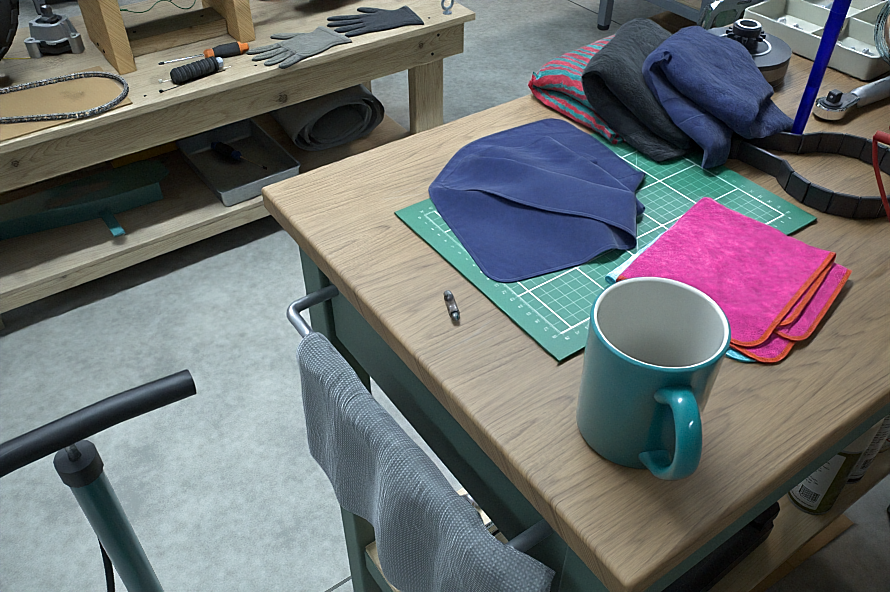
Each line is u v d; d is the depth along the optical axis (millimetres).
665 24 2965
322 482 1415
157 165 1934
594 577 497
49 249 1737
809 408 517
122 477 1423
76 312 1757
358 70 1834
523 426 506
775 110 779
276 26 1852
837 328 575
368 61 1836
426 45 1909
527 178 687
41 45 1715
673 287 470
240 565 1292
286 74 1728
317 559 1300
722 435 500
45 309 1764
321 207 691
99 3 1554
